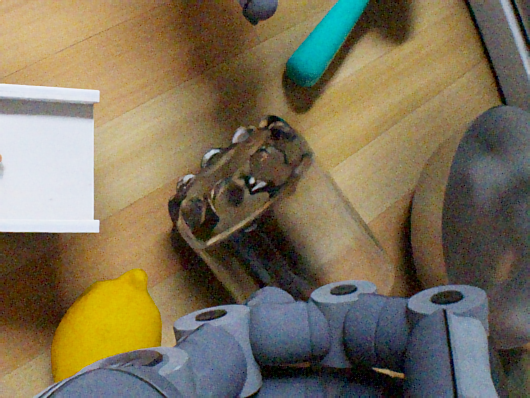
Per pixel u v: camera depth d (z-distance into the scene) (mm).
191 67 376
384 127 416
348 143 405
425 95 432
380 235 407
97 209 350
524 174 420
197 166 371
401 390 136
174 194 365
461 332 110
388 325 130
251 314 152
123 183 356
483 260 433
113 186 354
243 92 385
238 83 384
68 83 352
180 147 368
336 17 383
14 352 329
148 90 366
